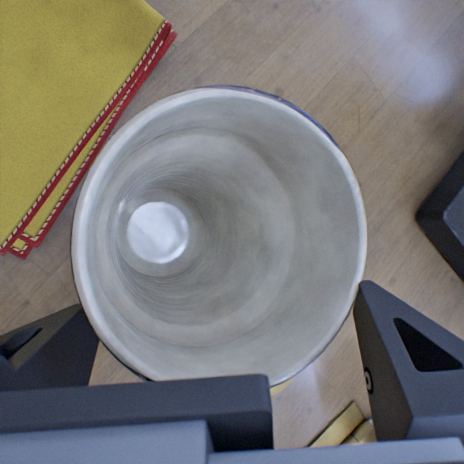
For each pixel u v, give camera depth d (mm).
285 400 270
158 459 66
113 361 229
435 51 310
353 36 282
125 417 69
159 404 70
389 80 295
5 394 75
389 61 294
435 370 108
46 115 206
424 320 110
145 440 68
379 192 294
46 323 113
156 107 100
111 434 70
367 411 295
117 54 214
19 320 211
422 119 307
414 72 303
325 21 274
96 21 206
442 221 284
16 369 88
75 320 119
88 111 213
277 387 222
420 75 305
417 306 310
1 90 198
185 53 239
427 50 307
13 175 201
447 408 90
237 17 250
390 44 294
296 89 267
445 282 320
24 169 203
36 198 205
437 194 302
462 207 321
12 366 89
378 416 115
